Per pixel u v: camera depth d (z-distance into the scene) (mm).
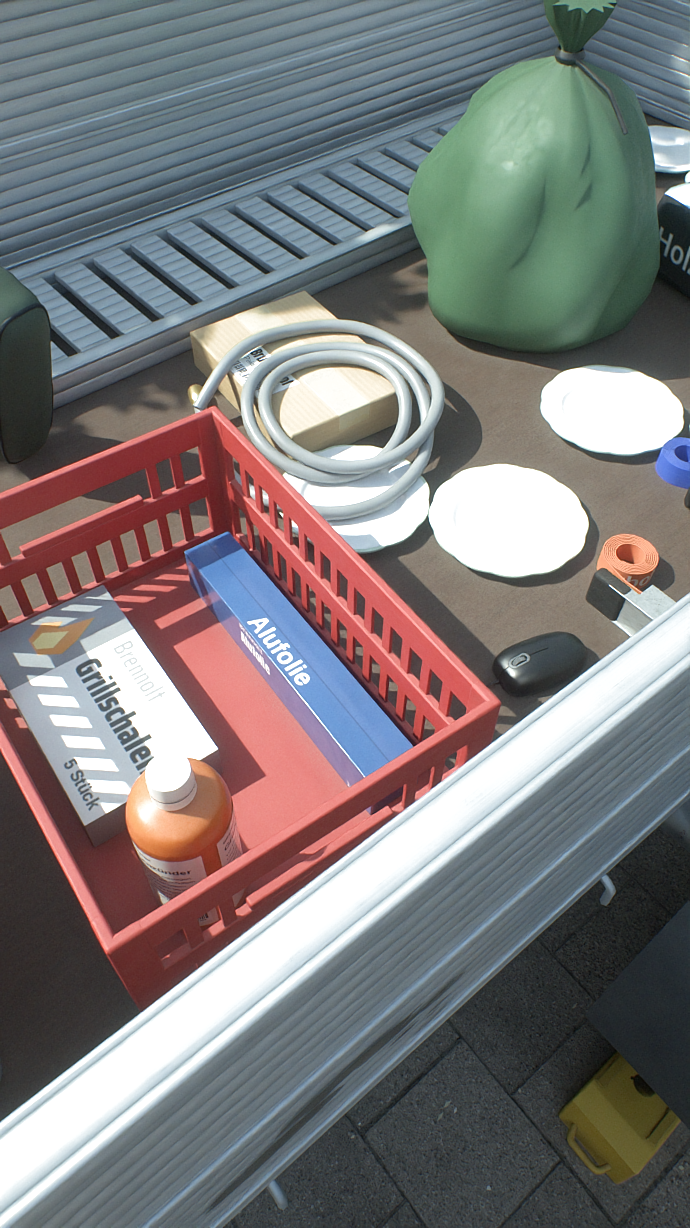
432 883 370
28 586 907
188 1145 390
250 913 600
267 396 1001
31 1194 294
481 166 1025
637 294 1130
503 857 442
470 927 500
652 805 662
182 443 821
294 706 783
